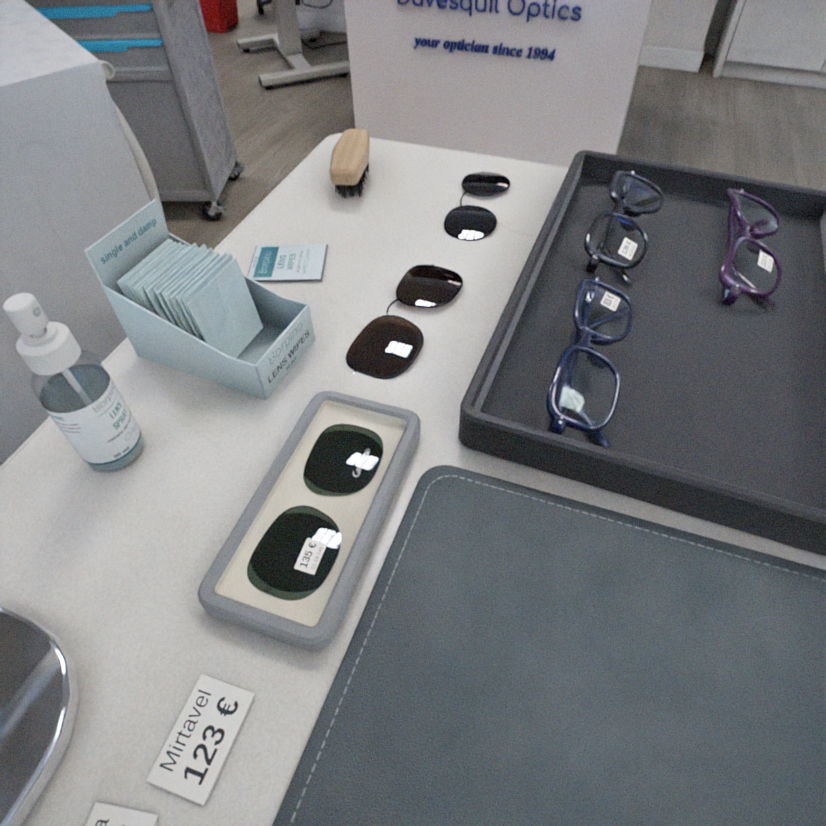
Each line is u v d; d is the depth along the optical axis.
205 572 0.298
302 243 0.489
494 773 0.236
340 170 0.507
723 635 0.271
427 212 0.517
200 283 0.355
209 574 0.282
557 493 0.325
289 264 0.465
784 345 0.392
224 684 0.260
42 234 0.947
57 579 0.296
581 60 1.882
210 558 0.303
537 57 1.913
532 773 0.236
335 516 0.311
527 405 0.360
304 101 2.873
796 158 2.432
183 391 0.380
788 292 0.428
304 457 0.337
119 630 0.279
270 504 0.315
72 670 0.260
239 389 0.377
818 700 0.251
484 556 0.299
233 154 2.276
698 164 2.403
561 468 0.324
